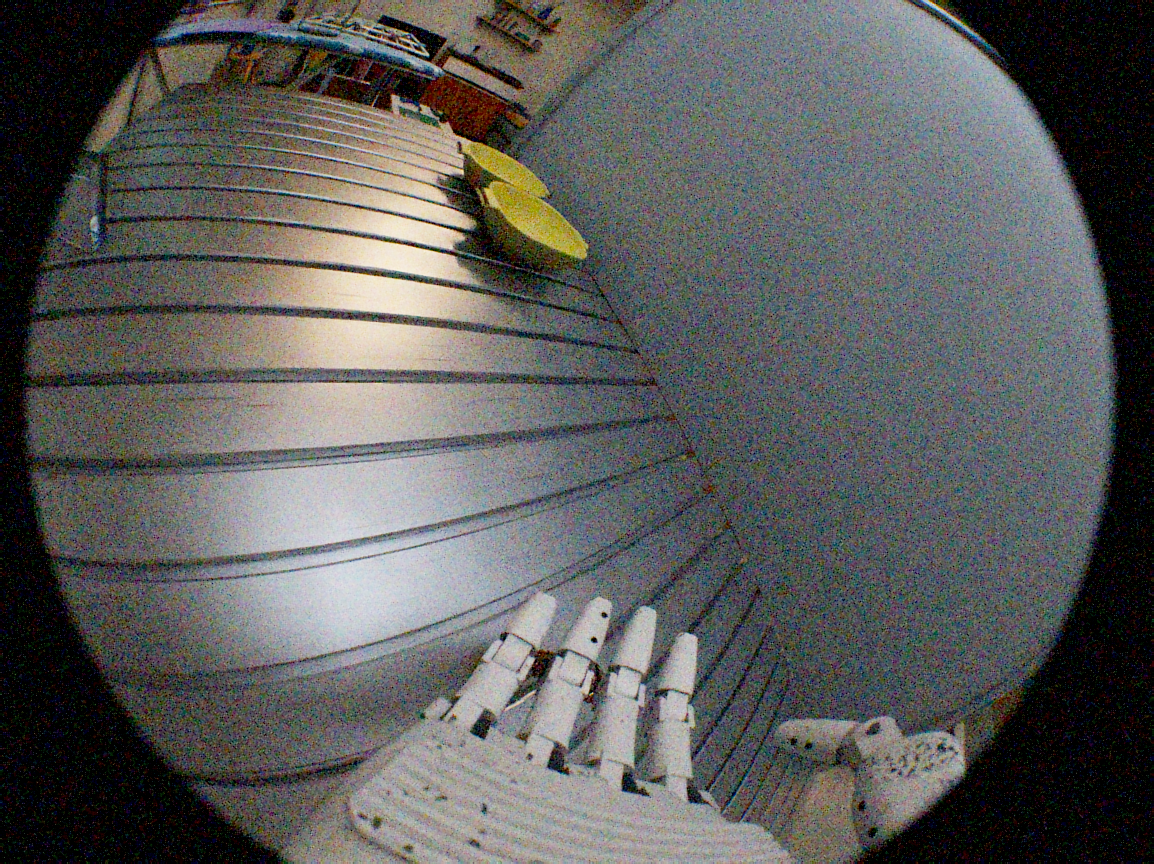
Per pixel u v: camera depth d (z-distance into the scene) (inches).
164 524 2.87
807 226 12.72
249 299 6.32
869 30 6.00
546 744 2.26
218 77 26.05
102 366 2.33
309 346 7.17
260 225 7.33
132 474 2.60
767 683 10.96
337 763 2.76
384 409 7.89
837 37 7.94
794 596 13.09
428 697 4.71
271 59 46.70
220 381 5.36
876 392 11.14
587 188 21.43
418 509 7.14
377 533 6.20
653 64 16.98
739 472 15.59
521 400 11.29
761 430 14.90
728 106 14.25
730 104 14.14
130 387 3.02
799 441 13.64
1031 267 3.99
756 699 9.70
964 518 7.45
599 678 5.45
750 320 15.13
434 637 6.00
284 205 8.34
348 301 8.67
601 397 14.40
